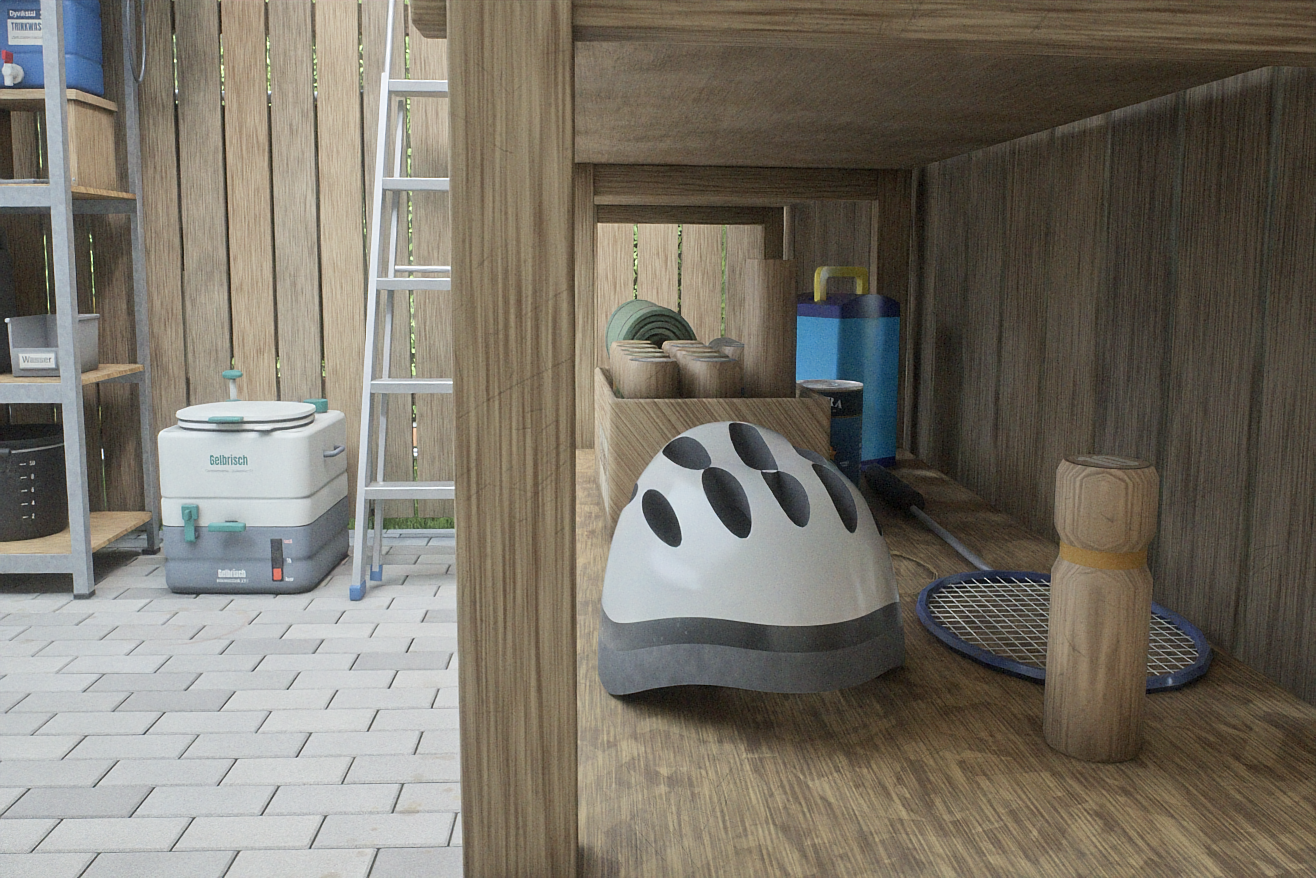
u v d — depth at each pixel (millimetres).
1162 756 612
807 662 608
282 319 3114
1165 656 756
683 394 1147
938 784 578
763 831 528
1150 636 812
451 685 2170
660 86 861
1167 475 910
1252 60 478
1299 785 577
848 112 996
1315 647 718
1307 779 584
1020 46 461
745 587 618
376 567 2788
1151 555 938
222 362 3116
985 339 1344
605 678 700
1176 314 895
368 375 2767
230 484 2686
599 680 716
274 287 3120
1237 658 816
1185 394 881
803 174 1580
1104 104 918
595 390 1332
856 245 2027
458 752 1876
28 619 2518
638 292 3185
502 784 468
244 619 2544
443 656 2326
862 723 654
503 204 438
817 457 749
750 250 3195
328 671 2231
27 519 2759
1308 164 723
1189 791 571
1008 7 449
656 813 544
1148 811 550
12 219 3020
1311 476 722
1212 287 841
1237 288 807
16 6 2684
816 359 1432
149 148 3025
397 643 2401
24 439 2960
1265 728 650
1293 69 738
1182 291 885
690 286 3195
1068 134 1101
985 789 572
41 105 2815
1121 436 989
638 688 660
